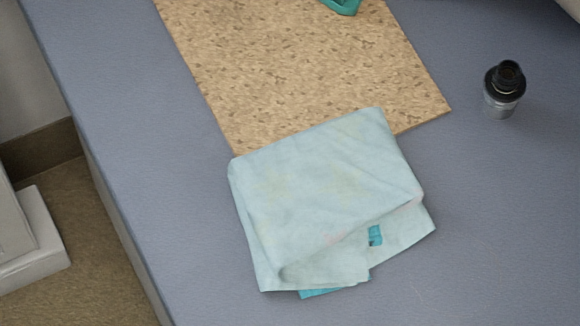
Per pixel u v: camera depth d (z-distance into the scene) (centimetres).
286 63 100.8
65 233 176.7
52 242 169.0
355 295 93.1
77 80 100.4
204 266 93.9
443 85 100.6
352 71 100.6
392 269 94.0
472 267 94.1
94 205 178.5
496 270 94.1
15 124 167.6
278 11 102.9
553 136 98.8
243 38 101.8
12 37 151.4
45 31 102.2
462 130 98.9
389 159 95.8
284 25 102.3
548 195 96.7
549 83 100.8
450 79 100.8
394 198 94.6
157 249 94.5
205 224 95.3
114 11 103.1
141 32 102.3
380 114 97.6
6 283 170.2
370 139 96.6
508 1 104.0
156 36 102.2
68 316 171.6
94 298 172.7
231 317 92.3
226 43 101.6
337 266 93.1
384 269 94.0
